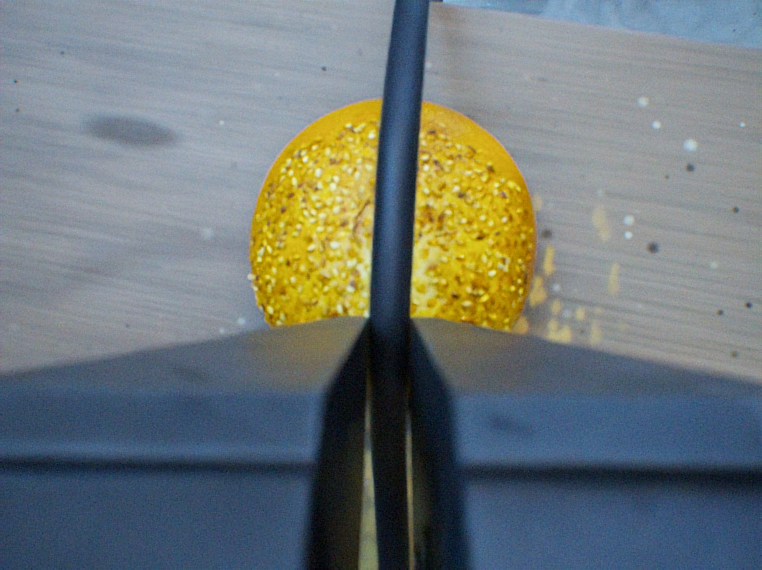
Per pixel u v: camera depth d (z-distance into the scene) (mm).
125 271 183
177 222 184
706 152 177
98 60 191
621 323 174
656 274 174
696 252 174
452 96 183
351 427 73
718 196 176
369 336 123
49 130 190
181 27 191
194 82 188
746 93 178
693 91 179
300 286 146
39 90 191
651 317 173
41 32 193
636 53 181
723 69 179
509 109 182
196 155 186
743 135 177
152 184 186
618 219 177
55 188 187
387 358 122
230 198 184
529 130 181
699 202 176
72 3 193
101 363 52
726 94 179
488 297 145
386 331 119
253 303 180
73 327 183
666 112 179
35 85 191
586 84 181
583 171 179
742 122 177
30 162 189
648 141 178
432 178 144
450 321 115
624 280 175
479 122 182
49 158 189
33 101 191
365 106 159
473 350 66
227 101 187
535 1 1082
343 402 59
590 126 180
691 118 178
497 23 185
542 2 1081
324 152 150
